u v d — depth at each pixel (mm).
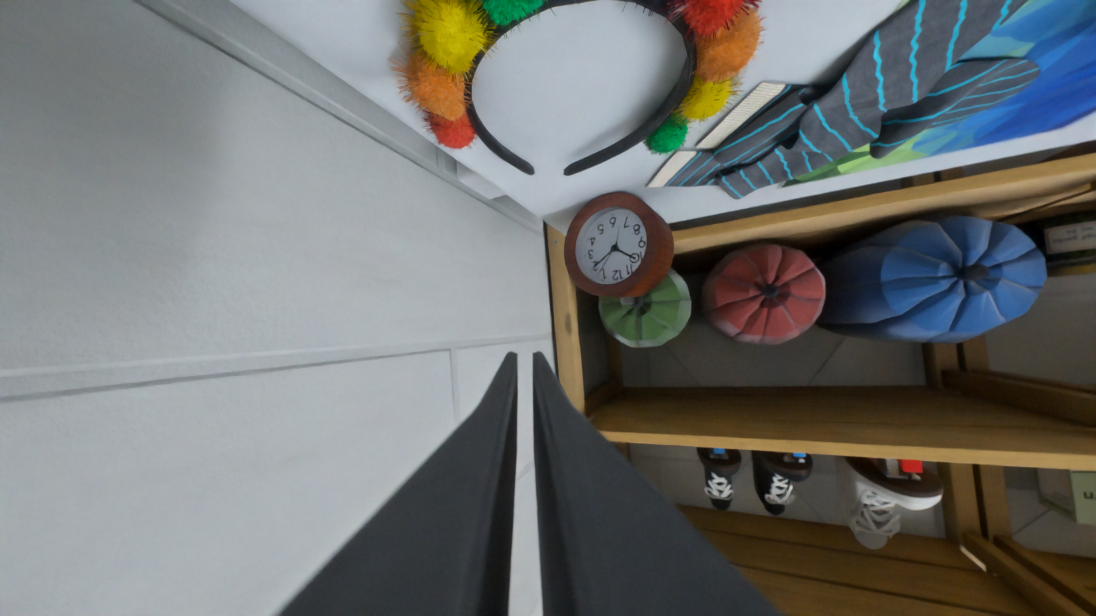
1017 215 544
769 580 631
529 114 211
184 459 167
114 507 146
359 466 251
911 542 702
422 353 321
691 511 881
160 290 165
